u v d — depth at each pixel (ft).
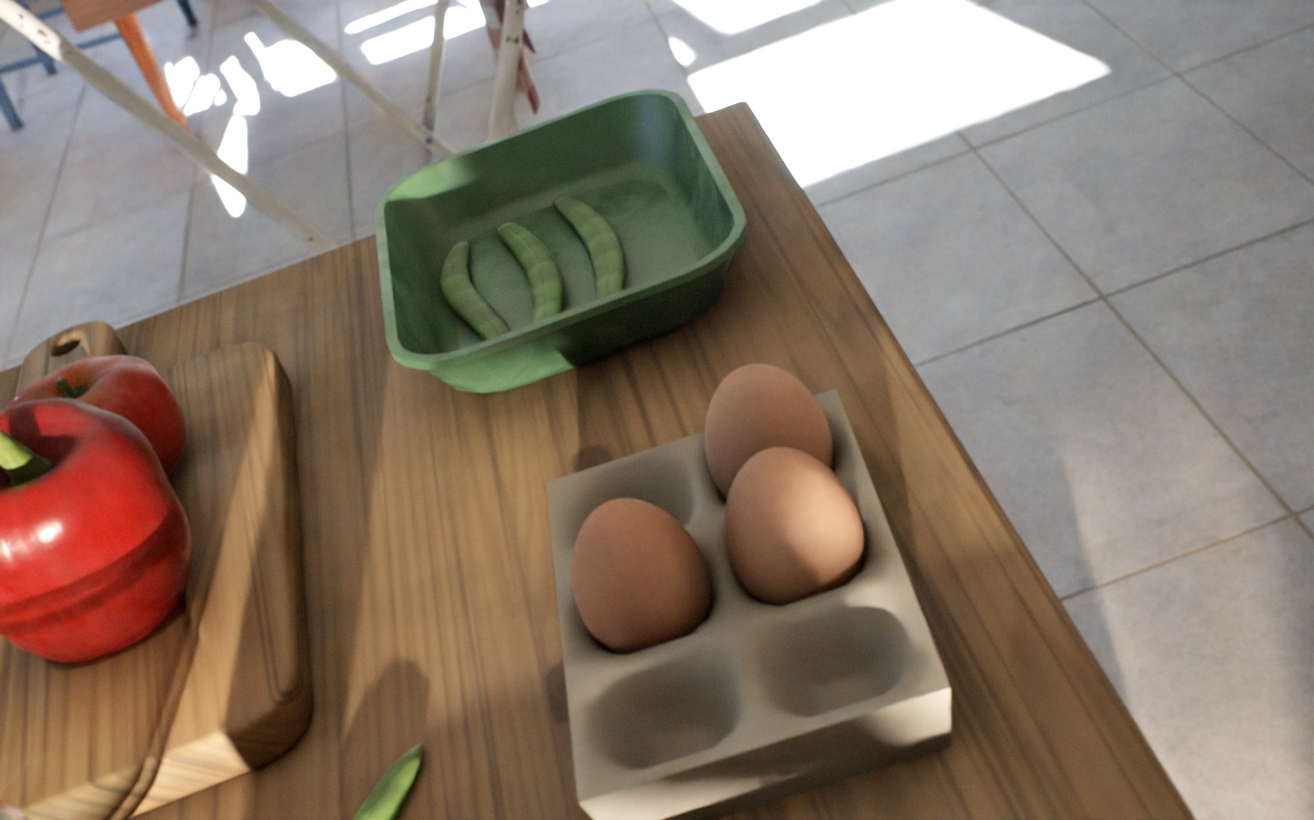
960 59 9.505
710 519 1.891
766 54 10.356
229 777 1.910
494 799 1.766
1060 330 7.146
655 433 2.219
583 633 1.810
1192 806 5.021
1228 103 8.242
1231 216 7.451
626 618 1.744
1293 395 6.370
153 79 11.736
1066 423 6.637
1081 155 8.258
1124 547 5.985
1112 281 7.323
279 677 1.927
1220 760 5.125
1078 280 7.405
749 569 1.756
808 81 9.866
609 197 2.804
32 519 1.886
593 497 2.020
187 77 13.332
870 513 1.817
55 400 2.026
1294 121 7.929
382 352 2.617
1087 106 8.635
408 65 12.067
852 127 9.226
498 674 1.924
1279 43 8.568
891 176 8.655
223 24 14.174
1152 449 6.362
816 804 1.631
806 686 1.727
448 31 12.390
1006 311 7.379
